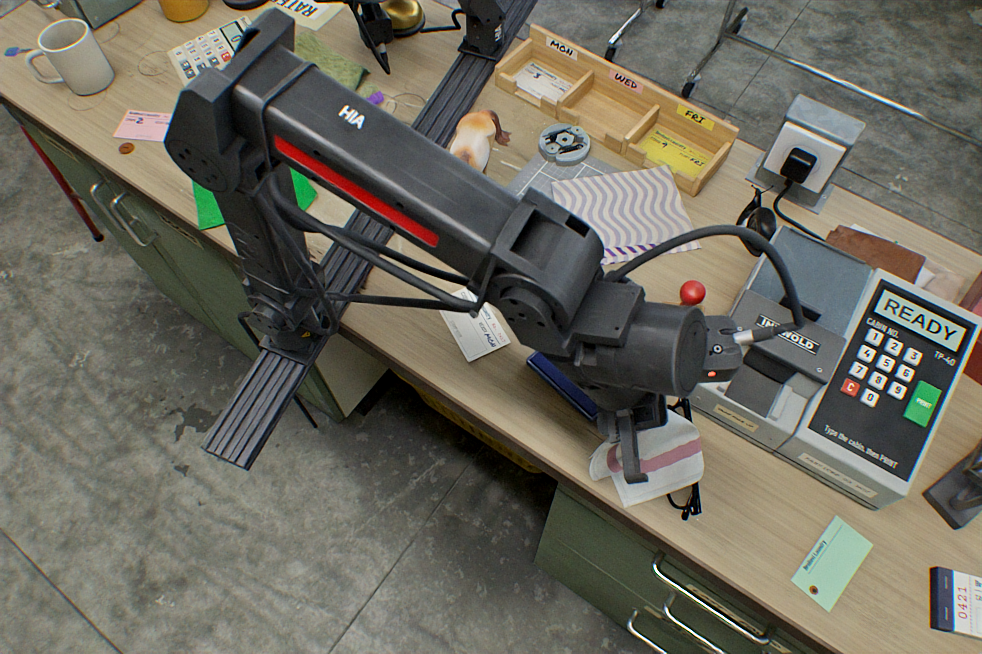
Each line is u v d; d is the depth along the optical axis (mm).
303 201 925
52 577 1554
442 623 1507
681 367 423
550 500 1644
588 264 422
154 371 1823
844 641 655
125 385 1802
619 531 875
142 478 1675
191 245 1127
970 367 784
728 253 889
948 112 2306
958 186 2136
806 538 706
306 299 695
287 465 1691
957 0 2628
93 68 1018
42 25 1143
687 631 901
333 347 1400
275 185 428
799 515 718
